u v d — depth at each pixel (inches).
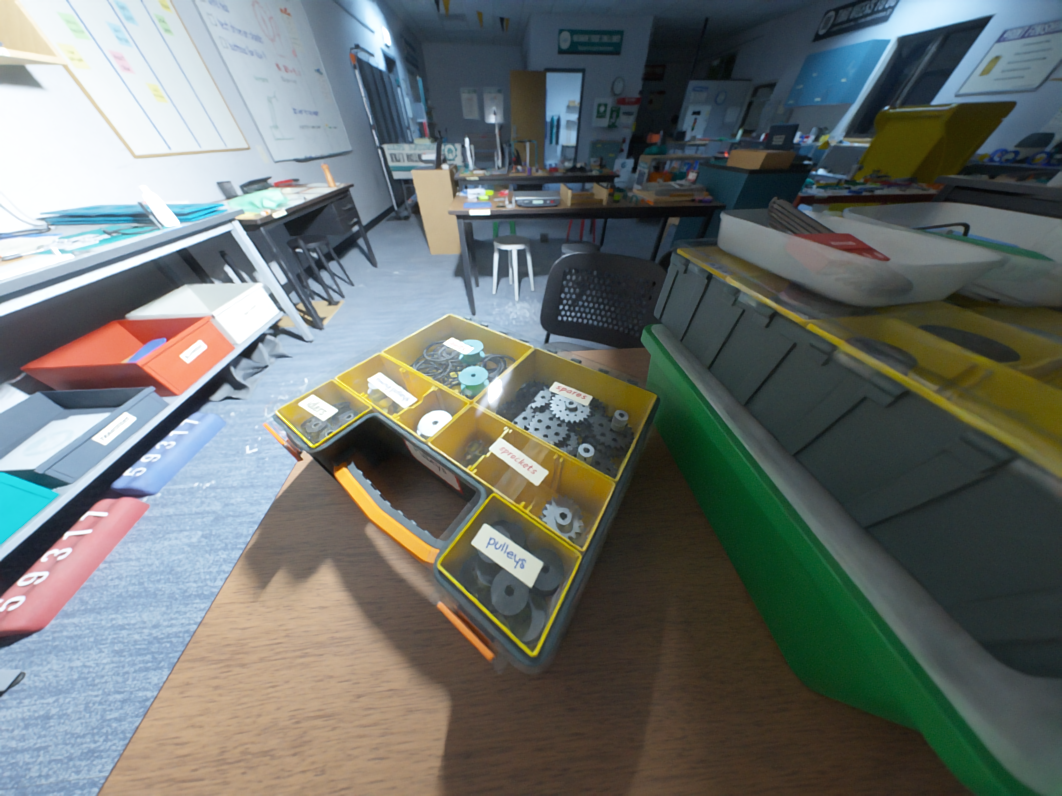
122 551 38.32
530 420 15.60
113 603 34.11
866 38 182.36
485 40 296.23
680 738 8.58
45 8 47.57
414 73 272.13
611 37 238.90
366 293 98.83
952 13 147.95
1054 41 121.50
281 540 12.74
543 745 8.48
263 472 47.15
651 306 35.80
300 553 12.34
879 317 8.75
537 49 240.32
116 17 56.56
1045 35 123.40
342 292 95.11
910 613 7.22
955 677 6.54
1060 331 8.97
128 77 57.88
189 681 9.48
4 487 30.42
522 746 8.47
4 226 42.69
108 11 55.43
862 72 179.92
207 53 74.76
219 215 51.24
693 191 73.12
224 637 10.30
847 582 6.92
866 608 6.55
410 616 10.74
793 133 147.04
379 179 177.99
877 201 101.86
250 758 8.32
